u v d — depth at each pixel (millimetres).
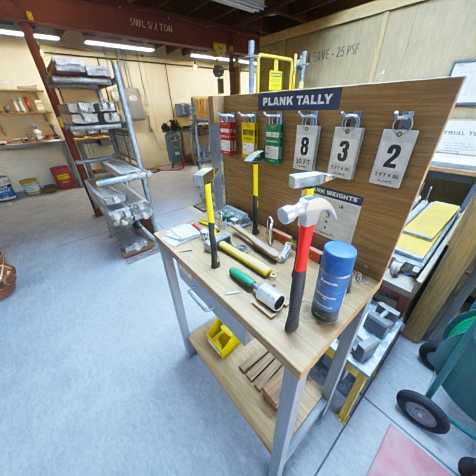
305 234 378
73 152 2777
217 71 3544
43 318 1662
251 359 1138
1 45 3534
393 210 556
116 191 2003
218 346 1158
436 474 915
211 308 679
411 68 2046
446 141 2016
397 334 1480
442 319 1322
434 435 1028
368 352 866
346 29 2315
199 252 803
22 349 1449
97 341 1487
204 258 770
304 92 623
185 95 5647
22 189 4327
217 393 1200
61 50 3973
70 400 1187
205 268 722
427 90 436
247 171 923
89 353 1414
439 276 1185
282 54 2919
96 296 1846
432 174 1770
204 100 5996
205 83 5861
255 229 889
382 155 520
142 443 1028
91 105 1646
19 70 3748
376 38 2159
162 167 5841
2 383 1270
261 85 3348
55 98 2494
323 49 2543
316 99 605
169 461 973
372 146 542
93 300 1808
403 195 529
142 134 5340
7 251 2477
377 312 1048
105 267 2184
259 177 881
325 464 954
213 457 981
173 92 5437
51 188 4272
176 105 5546
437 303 1237
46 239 2689
